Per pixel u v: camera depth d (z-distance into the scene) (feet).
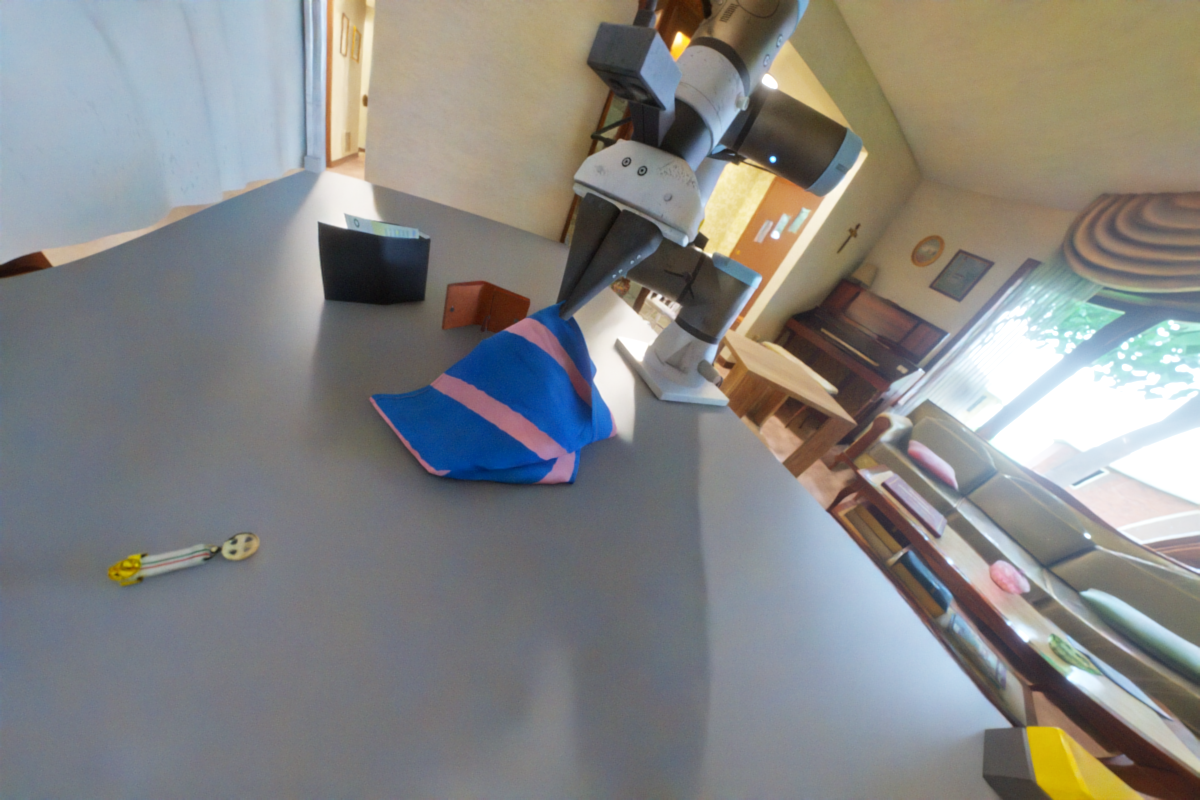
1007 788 0.612
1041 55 3.711
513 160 4.888
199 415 0.644
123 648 0.350
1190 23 3.207
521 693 0.517
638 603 0.732
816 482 6.828
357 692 0.433
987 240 6.891
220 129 1.465
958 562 3.714
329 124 11.509
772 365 5.010
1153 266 4.583
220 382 0.728
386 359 1.054
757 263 13.180
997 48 3.854
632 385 1.624
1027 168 5.345
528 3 3.600
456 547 0.675
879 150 6.921
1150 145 4.124
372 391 0.920
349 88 13.219
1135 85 3.655
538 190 5.329
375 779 0.367
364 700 0.429
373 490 0.696
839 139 0.830
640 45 0.474
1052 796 0.570
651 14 0.494
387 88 3.746
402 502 0.703
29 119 0.748
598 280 0.826
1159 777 2.389
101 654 0.338
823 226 8.078
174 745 0.313
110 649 0.344
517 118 4.509
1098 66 3.608
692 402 1.738
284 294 1.104
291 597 0.488
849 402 9.159
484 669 0.525
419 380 1.039
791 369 5.438
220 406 0.683
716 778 0.502
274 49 1.790
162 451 0.554
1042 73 3.868
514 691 0.515
